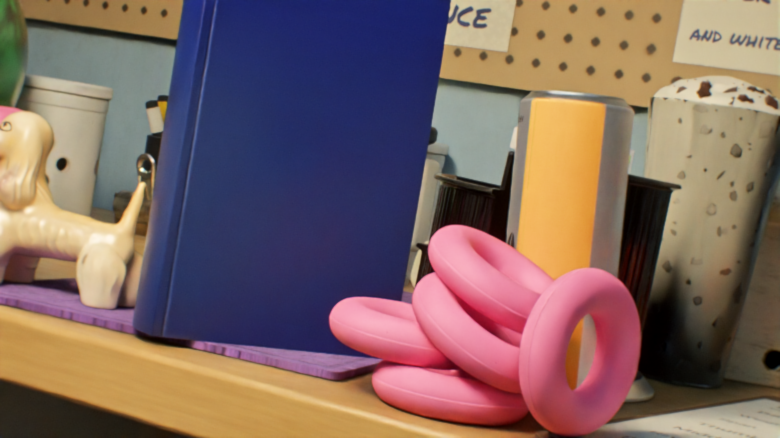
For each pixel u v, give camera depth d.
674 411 0.790
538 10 1.293
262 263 0.757
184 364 0.709
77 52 1.560
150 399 0.717
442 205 0.833
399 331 0.675
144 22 1.497
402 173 0.780
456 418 0.664
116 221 1.312
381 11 0.767
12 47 1.097
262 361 0.737
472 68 1.321
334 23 0.757
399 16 0.771
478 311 0.703
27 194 0.815
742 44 1.206
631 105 1.260
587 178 0.723
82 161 1.225
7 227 0.817
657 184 0.804
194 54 0.732
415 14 0.774
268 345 0.764
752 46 1.202
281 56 0.748
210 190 0.742
